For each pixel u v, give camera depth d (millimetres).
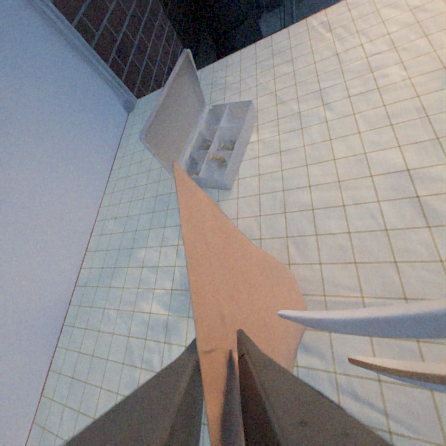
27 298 406
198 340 68
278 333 136
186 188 113
